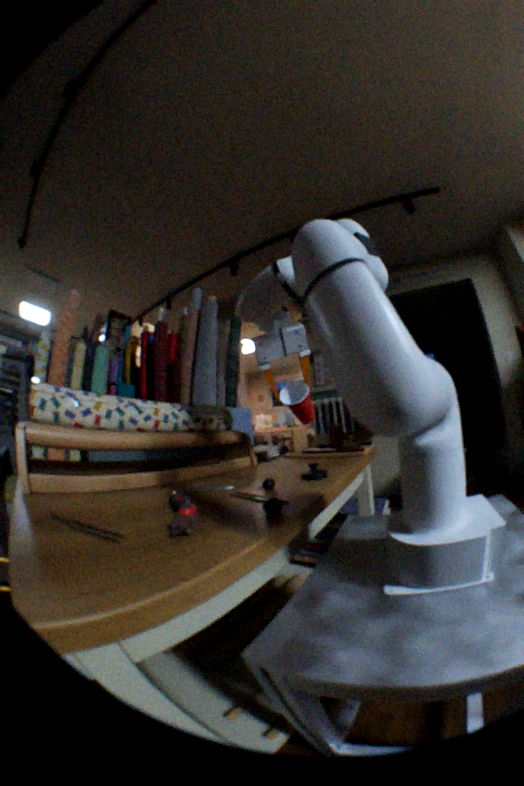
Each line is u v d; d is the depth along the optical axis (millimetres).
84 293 1933
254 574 201
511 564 134
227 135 960
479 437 3709
